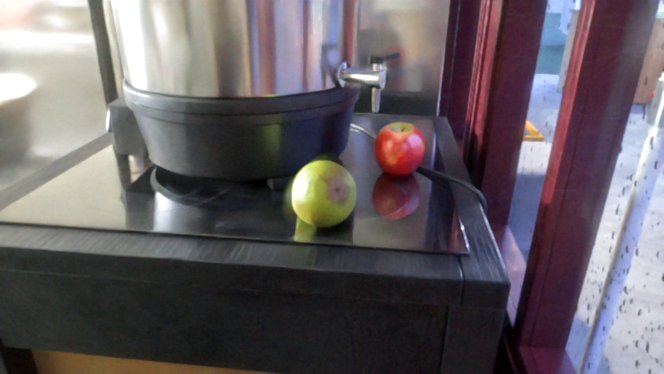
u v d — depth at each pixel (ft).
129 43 1.938
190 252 1.674
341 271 1.588
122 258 1.661
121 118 2.178
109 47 3.958
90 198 2.032
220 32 1.768
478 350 1.673
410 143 2.197
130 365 2.079
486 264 1.635
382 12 3.448
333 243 1.723
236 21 1.757
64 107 4.016
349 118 2.320
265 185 2.191
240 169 2.037
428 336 1.692
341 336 1.734
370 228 1.830
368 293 1.609
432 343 1.703
